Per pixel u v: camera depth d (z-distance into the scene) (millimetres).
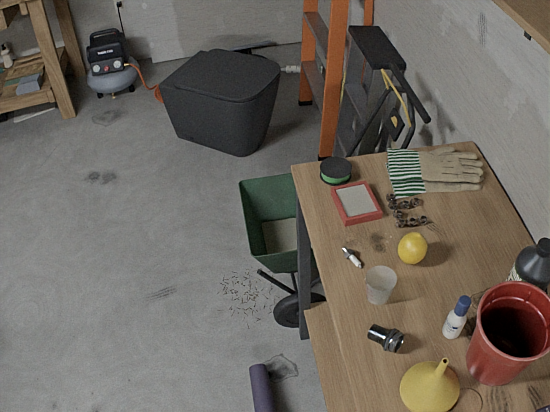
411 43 1690
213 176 2539
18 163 2714
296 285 1956
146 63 3339
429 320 987
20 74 2896
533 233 1118
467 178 1217
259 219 1990
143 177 2563
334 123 2406
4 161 2739
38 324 1982
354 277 1072
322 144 2488
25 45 3097
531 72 1006
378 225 1165
